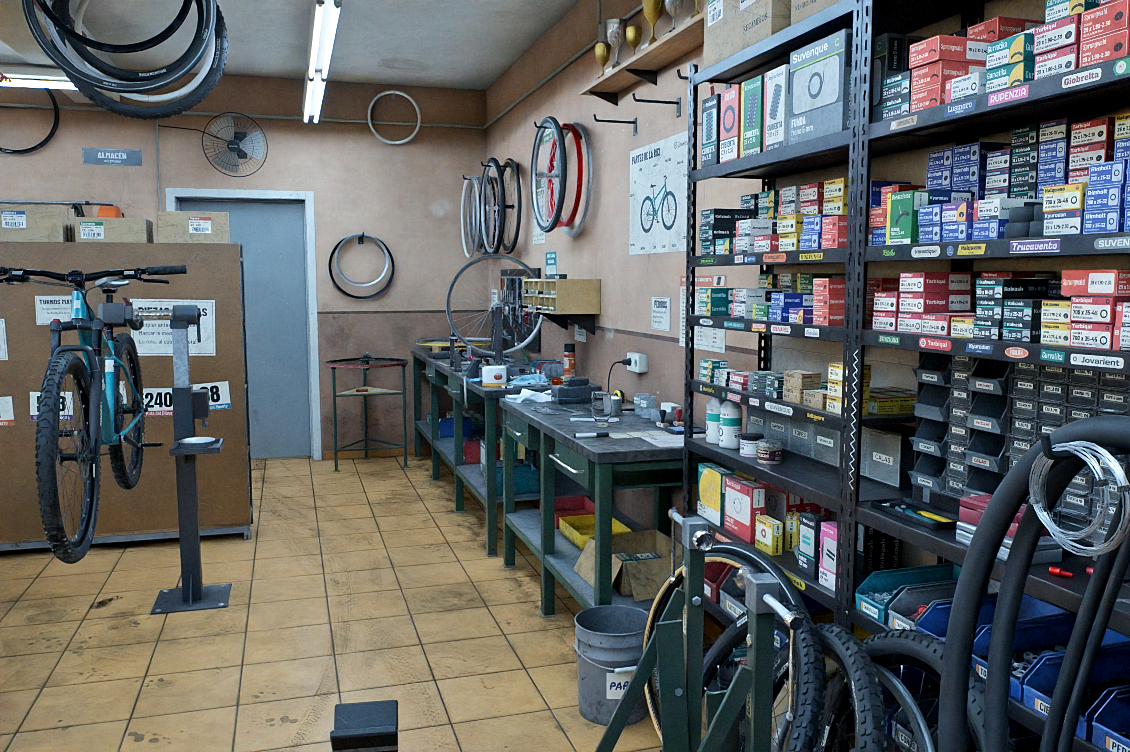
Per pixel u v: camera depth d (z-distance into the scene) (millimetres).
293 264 7231
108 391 3813
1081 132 1727
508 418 4382
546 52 5661
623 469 3160
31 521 4704
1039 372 1819
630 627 3137
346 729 1219
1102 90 1632
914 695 2090
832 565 2316
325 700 3120
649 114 4111
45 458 2777
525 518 4448
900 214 1981
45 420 2805
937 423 2192
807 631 2093
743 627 2423
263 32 5632
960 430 2041
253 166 6919
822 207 2586
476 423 6916
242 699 3125
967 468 2108
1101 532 1724
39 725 2931
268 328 7226
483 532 5206
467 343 5584
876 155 2529
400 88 7181
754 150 2620
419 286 7390
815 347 2867
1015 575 1388
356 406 7341
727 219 2904
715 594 2929
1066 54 1566
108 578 4396
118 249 4693
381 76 6870
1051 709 1346
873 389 2432
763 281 2905
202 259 4819
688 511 3115
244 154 6658
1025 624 1863
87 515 3301
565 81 5303
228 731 2901
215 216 4871
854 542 2213
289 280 7235
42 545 4736
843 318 2324
